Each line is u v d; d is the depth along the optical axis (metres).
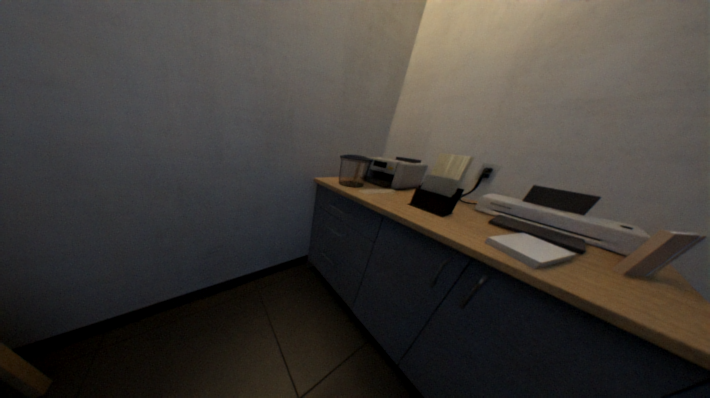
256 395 0.640
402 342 0.666
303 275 1.222
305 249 1.284
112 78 0.490
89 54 0.454
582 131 0.609
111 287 0.713
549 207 0.614
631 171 0.550
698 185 0.478
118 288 0.728
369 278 0.763
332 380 0.704
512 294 0.389
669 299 0.317
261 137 0.774
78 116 0.487
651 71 0.504
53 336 0.676
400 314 0.653
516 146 0.741
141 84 0.523
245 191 0.843
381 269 0.697
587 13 0.570
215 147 0.696
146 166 0.609
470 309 0.461
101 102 0.498
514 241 0.432
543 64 0.654
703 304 0.314
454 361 0.516
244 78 0.650
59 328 0.678
